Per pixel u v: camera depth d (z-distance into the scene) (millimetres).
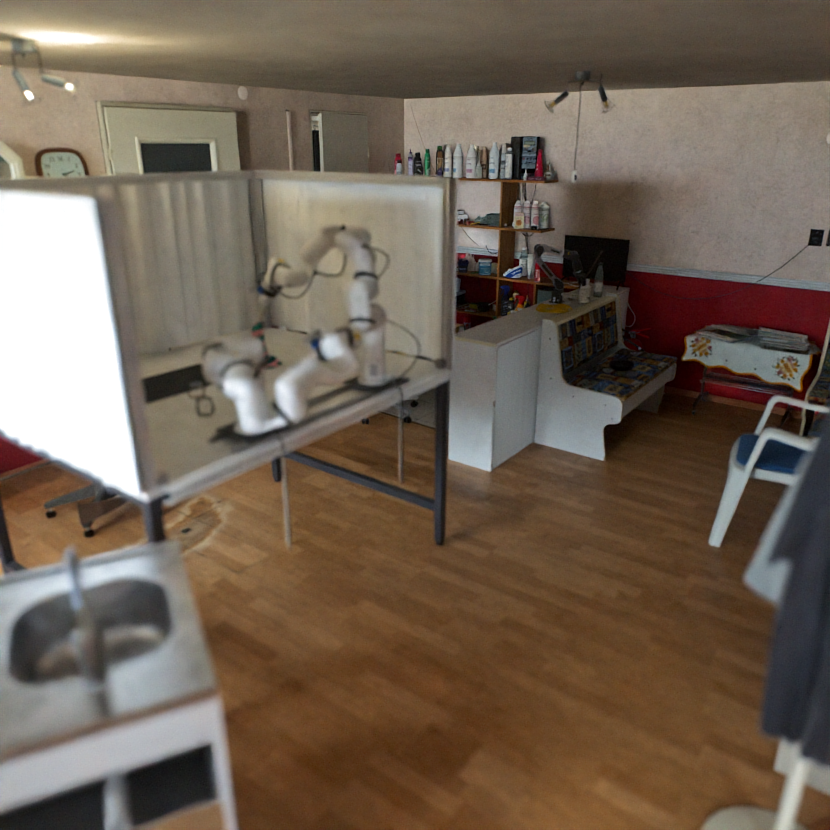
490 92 5405
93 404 1943
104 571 1749
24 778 1254
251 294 3697
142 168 4288
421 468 4245
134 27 2414
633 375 4496
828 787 2117
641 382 4385
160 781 1999
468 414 4179
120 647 1708
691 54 3096
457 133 6021
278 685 2542
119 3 2000
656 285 5388
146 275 3176
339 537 3499
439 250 3007
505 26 2373
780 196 4726
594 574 3204
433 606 2979
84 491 3689
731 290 5079
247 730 2347
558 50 2976
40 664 1632
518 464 4302
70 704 1334
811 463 1317
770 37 2599
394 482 4069
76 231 1764
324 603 2996
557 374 4373
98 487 3682
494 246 6123
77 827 1864
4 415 2331
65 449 2171
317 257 2760
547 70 3783
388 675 2592
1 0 1963
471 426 4191
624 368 4548
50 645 1667
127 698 1349
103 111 4056
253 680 2566
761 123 4669
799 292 4823
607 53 3069
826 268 4687
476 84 4684
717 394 5351
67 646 1690
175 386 2839
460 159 5805
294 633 2812
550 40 2690
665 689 2529
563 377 4734
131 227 3085
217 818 1497
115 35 2595
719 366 4826
